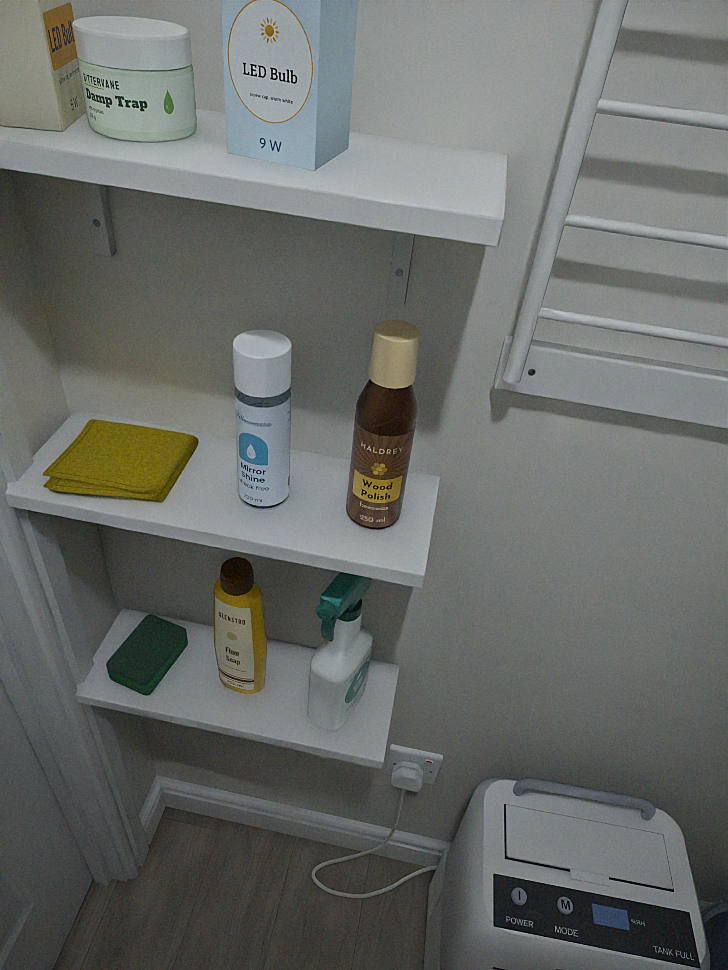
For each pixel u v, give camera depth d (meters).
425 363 0.633
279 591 0.889
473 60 0.474
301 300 0.615
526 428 0.659
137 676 0.858
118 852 1.183
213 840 1.327
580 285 0.561
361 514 0.633
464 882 0.923
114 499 0.645
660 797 1.040
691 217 0.513
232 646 0.820
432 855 1.288
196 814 1.361
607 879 0.874
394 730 1.057
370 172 0.443
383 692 0.908
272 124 0.425
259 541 0.620
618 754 0.987
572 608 0.809
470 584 0.814
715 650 0.810
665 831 0.932
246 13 0.392
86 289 0.649
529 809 0.933
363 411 0.567
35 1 0.401
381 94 0.498
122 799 1.106
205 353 0.671
